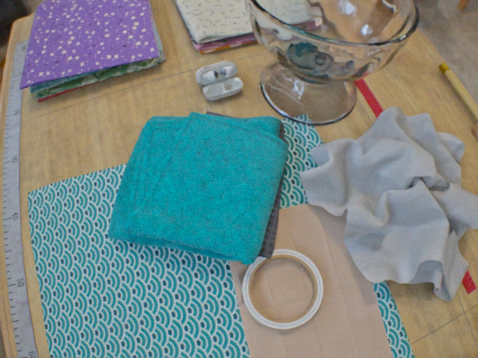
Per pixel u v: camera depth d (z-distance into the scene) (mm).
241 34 543
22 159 466
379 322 374
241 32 545
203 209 388
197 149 422
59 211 430
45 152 471
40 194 441
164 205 390
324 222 430
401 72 551
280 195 432
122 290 389
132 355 355
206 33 529
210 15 559
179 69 540
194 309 382
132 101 511
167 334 368
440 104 523
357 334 369
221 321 376
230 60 550
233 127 437
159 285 393
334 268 404
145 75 535
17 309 369
